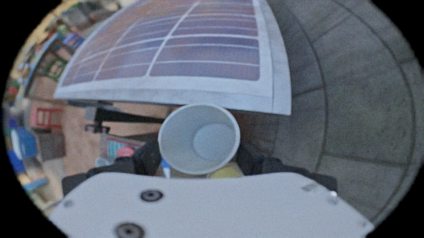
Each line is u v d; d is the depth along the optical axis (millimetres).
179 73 142
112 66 158
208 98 131
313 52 247
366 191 58
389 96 63
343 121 170
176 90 135
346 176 121
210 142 147
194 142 154
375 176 59
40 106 642
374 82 91
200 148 148
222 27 151
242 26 149
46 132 595
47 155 412
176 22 162
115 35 180
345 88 166
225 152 135
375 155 79
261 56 138
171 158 107
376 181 51
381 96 81
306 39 260
